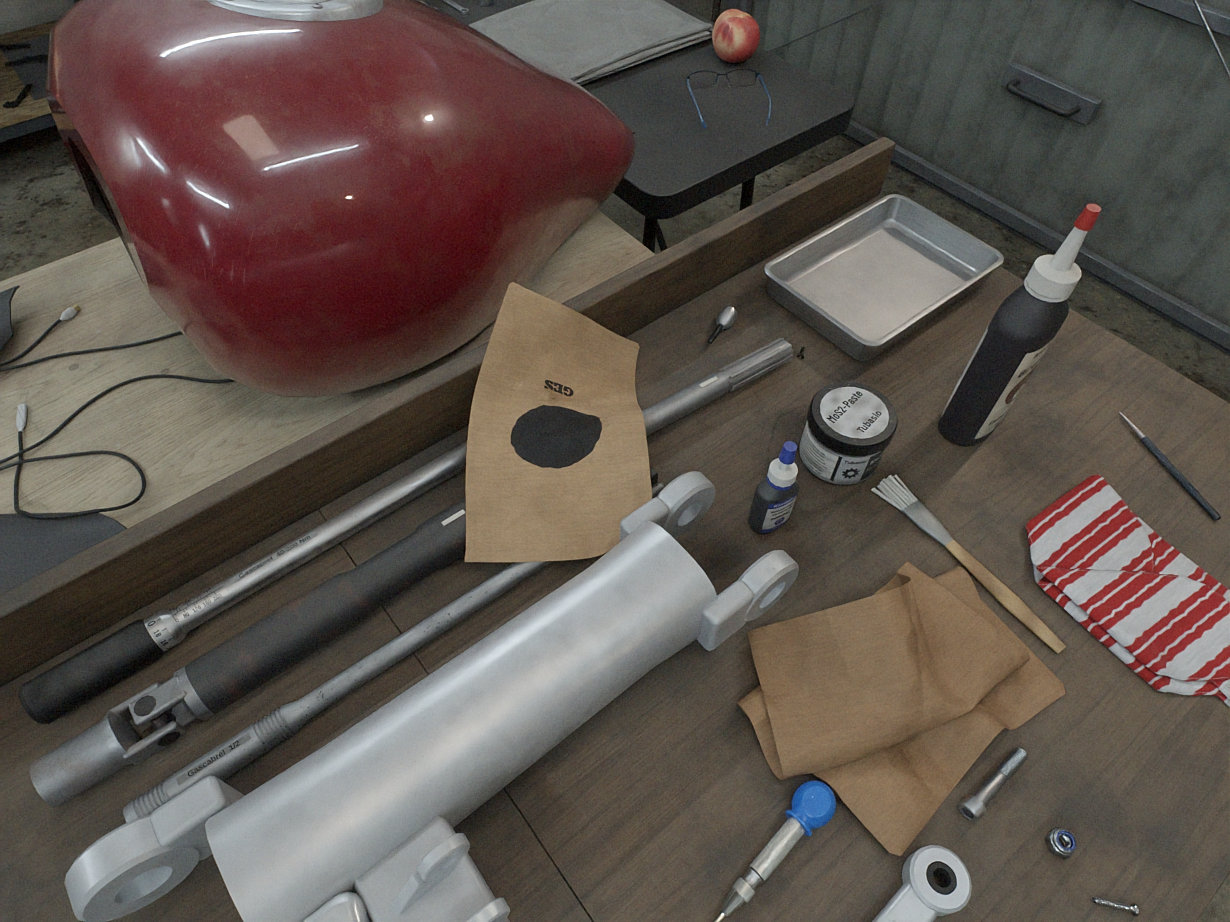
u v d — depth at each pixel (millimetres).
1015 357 616
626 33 1458
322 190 653
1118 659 587
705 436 718
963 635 578
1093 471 694
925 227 879
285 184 637
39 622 555
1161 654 578
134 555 570
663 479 688
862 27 2401
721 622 533
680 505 590
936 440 715
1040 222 2261
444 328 828
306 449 619
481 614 608
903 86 2391
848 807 513
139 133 619
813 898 490
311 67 656
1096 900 487
